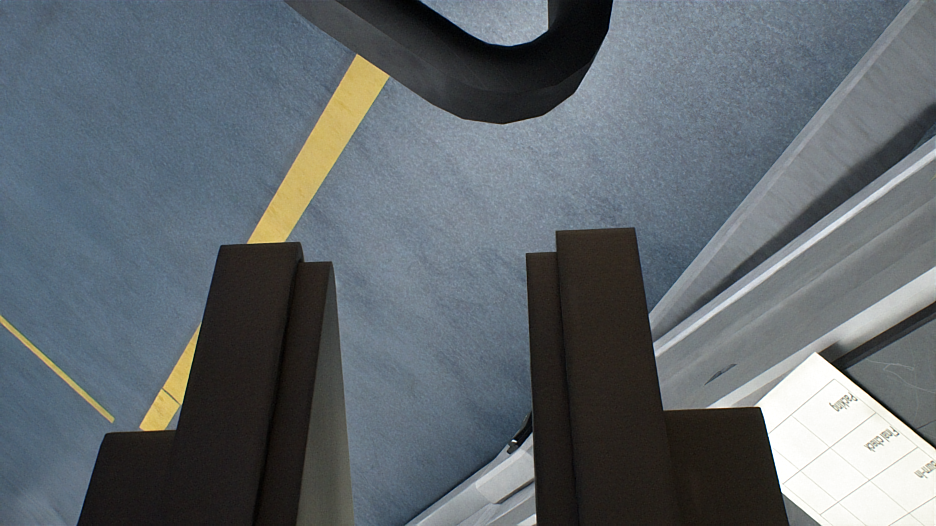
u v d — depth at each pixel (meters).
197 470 0.119
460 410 3.523
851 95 1.500
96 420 5.111
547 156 2.701
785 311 0.956
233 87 3.181
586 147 2.619
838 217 1.048
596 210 2.719
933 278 0.653
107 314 4.429
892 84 1.510
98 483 0.134
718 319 1.161
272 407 0.126
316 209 3.309
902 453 0.722
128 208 3.872
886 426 0.715
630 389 0.124
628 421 0.121
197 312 4.041
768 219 1.459
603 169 2.631
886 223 0.934
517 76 1.097
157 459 0.136
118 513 0.131
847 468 0.756
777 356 0.774
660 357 1.255
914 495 0.738
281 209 3.400
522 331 3.136
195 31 3.125
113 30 3.323
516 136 2.716
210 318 0.135
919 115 1.509
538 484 0.118
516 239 2.929
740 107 2.335
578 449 0.119
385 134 2.960
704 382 1.033
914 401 0.694
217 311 0.136
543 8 2.453
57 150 3.897
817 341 0.731
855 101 1.499
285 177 3.296
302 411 0.127
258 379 0.128
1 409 5.676
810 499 0.793
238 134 3.297
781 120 2.301
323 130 3.081
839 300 0.752
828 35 2.138
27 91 3.775
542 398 0.126
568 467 0.120
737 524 0.126
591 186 2.682
